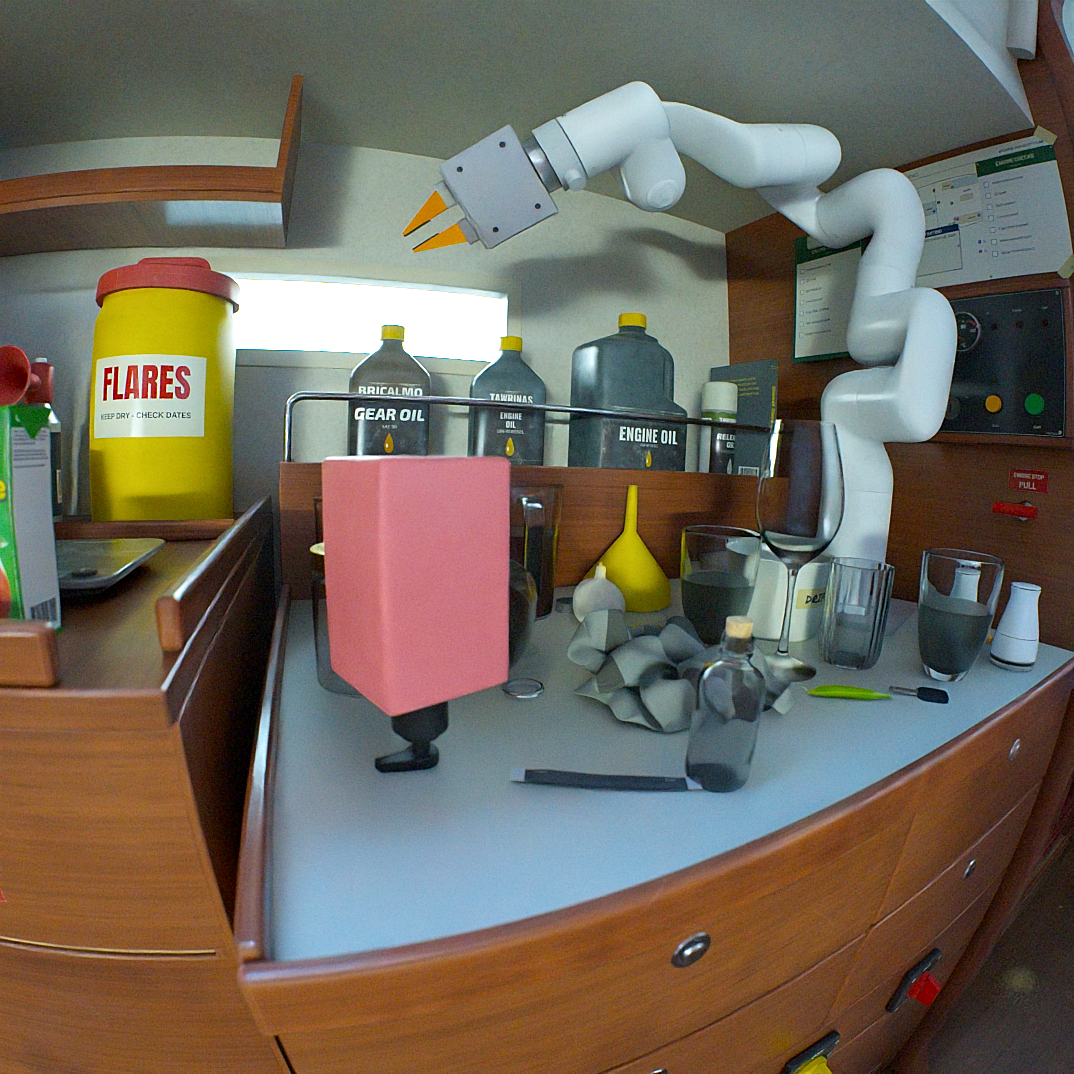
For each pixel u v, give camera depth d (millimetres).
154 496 525
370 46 536
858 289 648
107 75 466
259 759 263
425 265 866
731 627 291
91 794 189
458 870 226
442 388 897
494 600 294
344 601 283
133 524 492
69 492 676
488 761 325
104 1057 188
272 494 807
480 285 900
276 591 810
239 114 653
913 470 742
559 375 976
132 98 540
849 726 367
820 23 426
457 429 914
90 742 188
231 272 744
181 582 251
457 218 879
